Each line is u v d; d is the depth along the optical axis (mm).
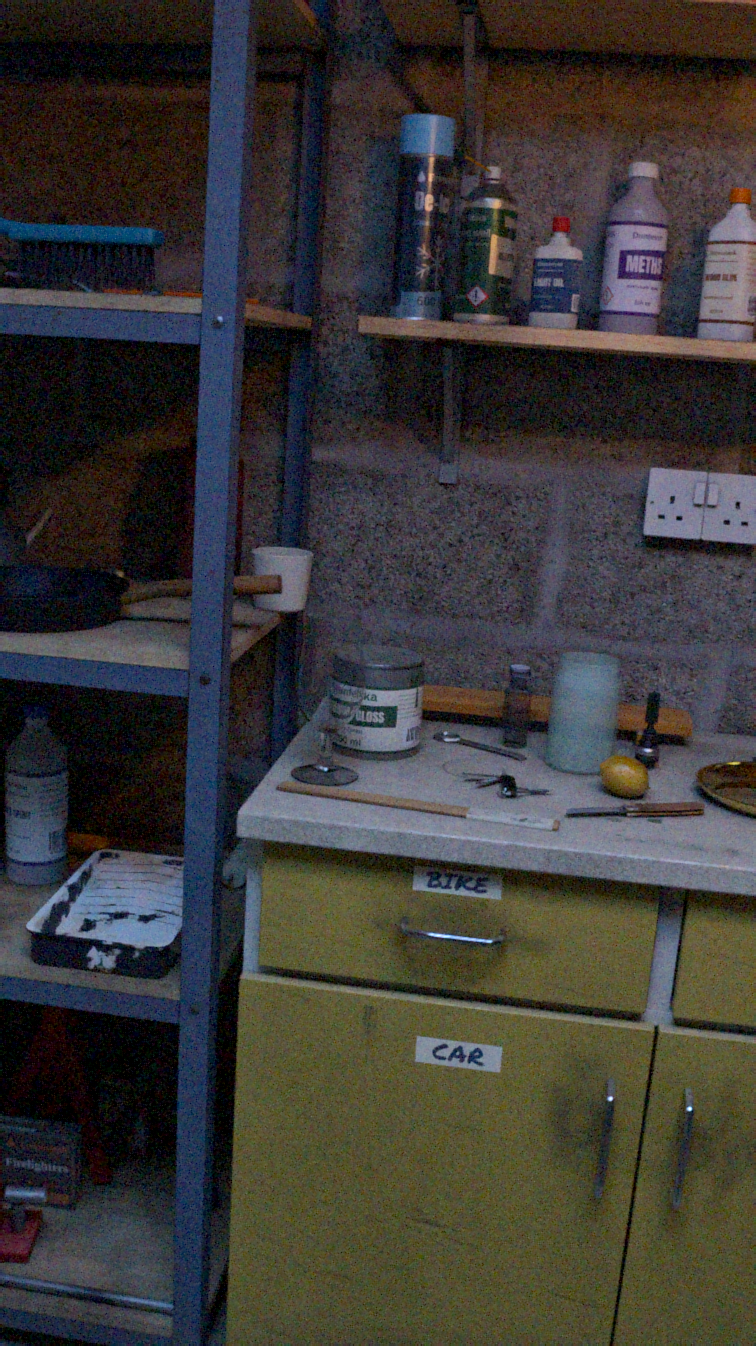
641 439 1643
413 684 1489
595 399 1641
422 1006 1339
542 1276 1393
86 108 1650
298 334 1654
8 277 1437
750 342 1408
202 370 1263
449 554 1713
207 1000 1420
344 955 1341
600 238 1594
